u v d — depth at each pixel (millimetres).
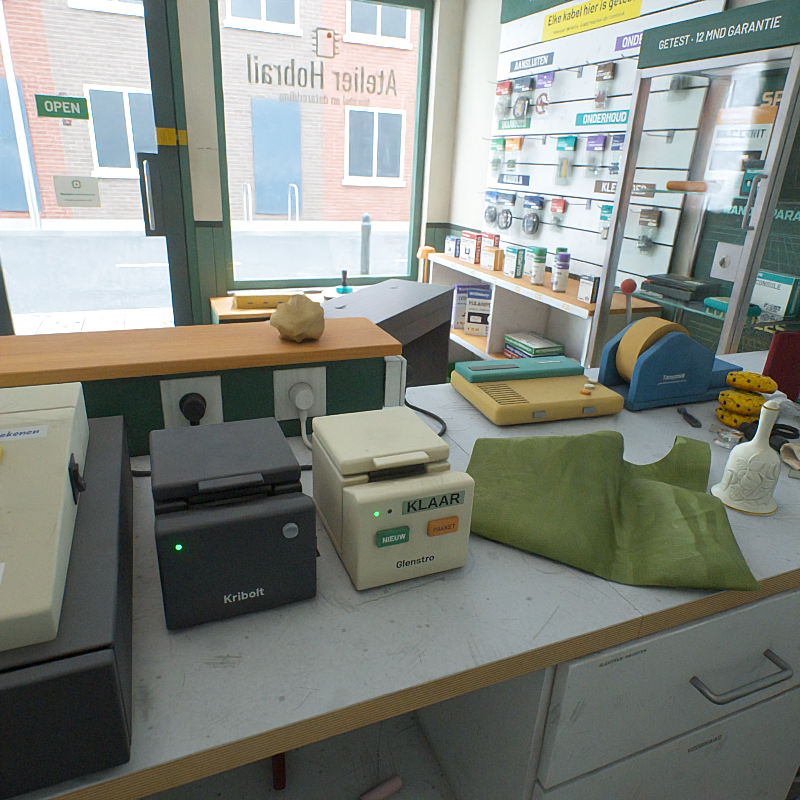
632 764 692
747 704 749
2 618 381
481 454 773
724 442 974
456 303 3175
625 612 600
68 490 504
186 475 570
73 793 411
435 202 3719
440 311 2773
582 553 656
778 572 673
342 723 488
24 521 452
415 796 839
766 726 794
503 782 700
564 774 642
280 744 470
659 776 729
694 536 671
